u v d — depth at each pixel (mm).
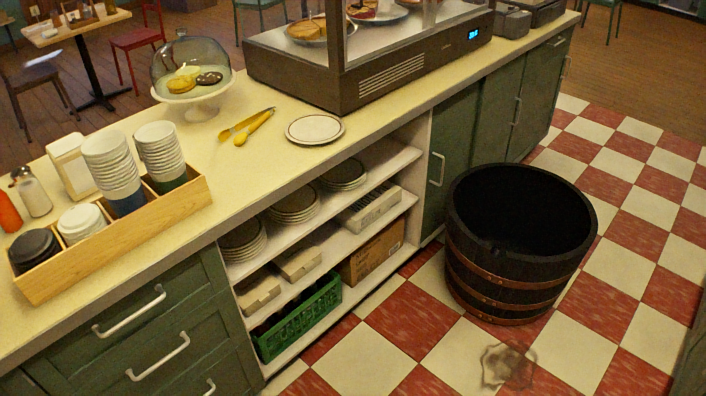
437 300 1904
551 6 1978
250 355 1337
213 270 1058
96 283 838
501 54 1708
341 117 1327
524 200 1976
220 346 1207
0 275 854
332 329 1806
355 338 1769
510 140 2234
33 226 979
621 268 1990
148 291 933
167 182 939
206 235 964
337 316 1705
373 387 1599
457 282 1793
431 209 1918
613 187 2476
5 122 3455
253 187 1070
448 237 1736
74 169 1005
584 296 1877
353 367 1667
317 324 1678
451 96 1610
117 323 911
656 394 1484
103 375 929
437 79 1525
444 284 1972
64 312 780
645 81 3659
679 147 2804
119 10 3231
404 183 1826
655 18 5300
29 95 3876
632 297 1852
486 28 1709
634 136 2919
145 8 3664
